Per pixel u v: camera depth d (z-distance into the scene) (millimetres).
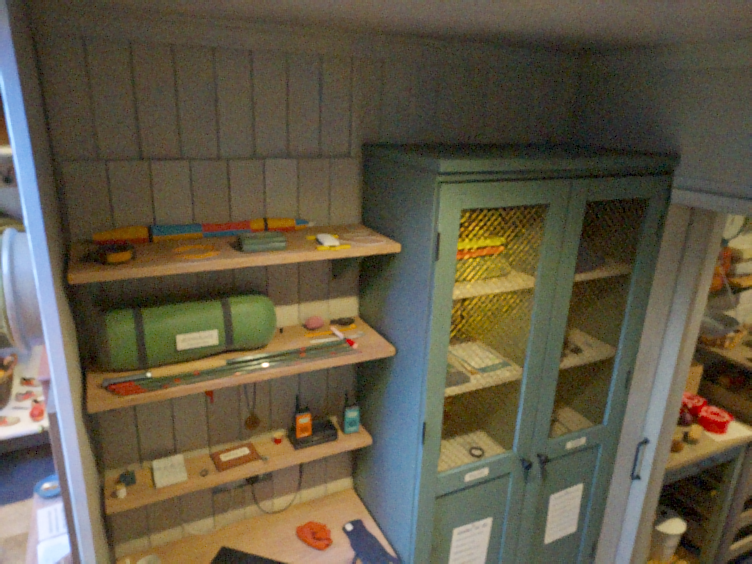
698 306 1893
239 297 1464
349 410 1768
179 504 1712
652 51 1633
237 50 1403
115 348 1316
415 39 1569
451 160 1266
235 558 1686
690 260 1745
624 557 2120
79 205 1338
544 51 1777
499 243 1565
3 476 3276
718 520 2591
